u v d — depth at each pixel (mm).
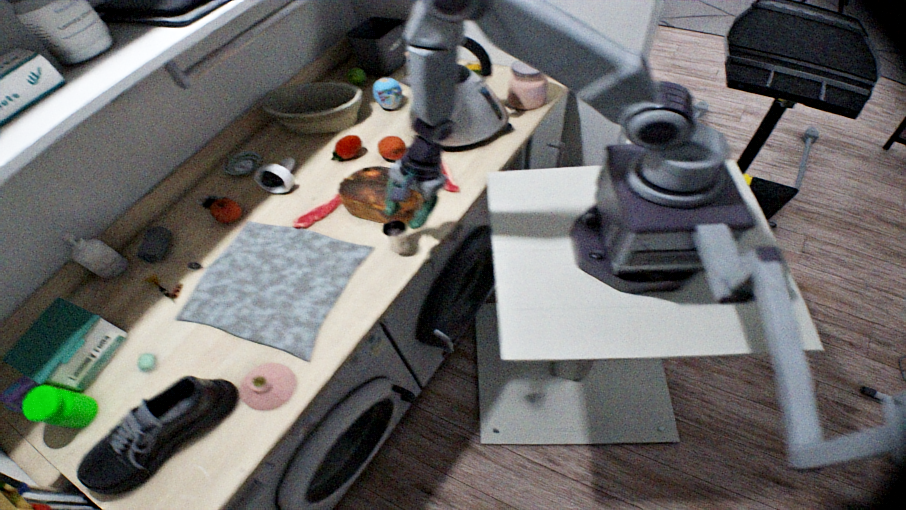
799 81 1335
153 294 1001
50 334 842
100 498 755
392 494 1496
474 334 1781
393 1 1259
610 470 1430
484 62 941
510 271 871
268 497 993
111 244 1070
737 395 1489
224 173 1197
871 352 1472
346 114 1164
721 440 1418
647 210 651
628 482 1399
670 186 625
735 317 748
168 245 1079
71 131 891
